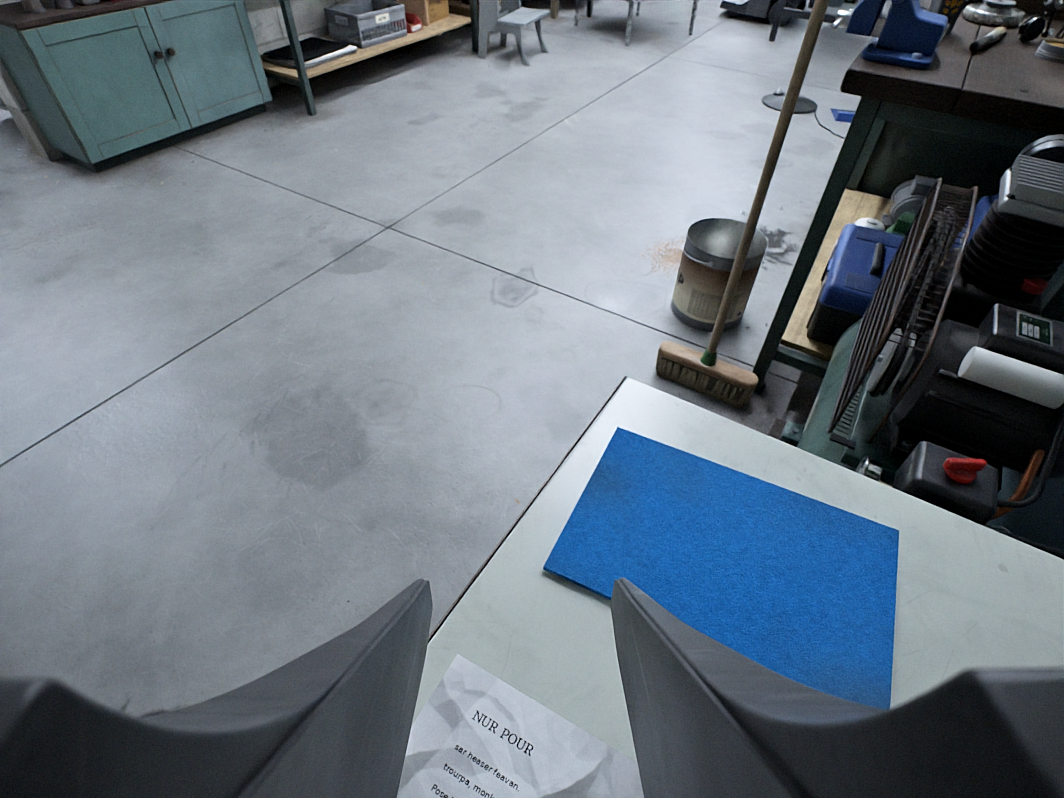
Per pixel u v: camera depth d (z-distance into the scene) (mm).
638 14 4891
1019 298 875
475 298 2029
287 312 1943
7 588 1246
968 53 1221
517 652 308
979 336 766
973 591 340
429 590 141
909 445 832
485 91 3510
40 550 1310
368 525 1380
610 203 2551
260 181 2601
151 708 1090
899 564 351
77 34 2313
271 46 3346
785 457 407
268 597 1248
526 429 1608
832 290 1507
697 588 332
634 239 2342
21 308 1917
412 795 261
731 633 314
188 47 2679
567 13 4917
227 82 2892
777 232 2415
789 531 360
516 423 1623
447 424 1612
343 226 2347
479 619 320
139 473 1466
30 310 1911
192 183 2568
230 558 1310
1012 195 807
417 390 1703
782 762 59
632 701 123
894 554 351
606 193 2617
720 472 391
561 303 2024
